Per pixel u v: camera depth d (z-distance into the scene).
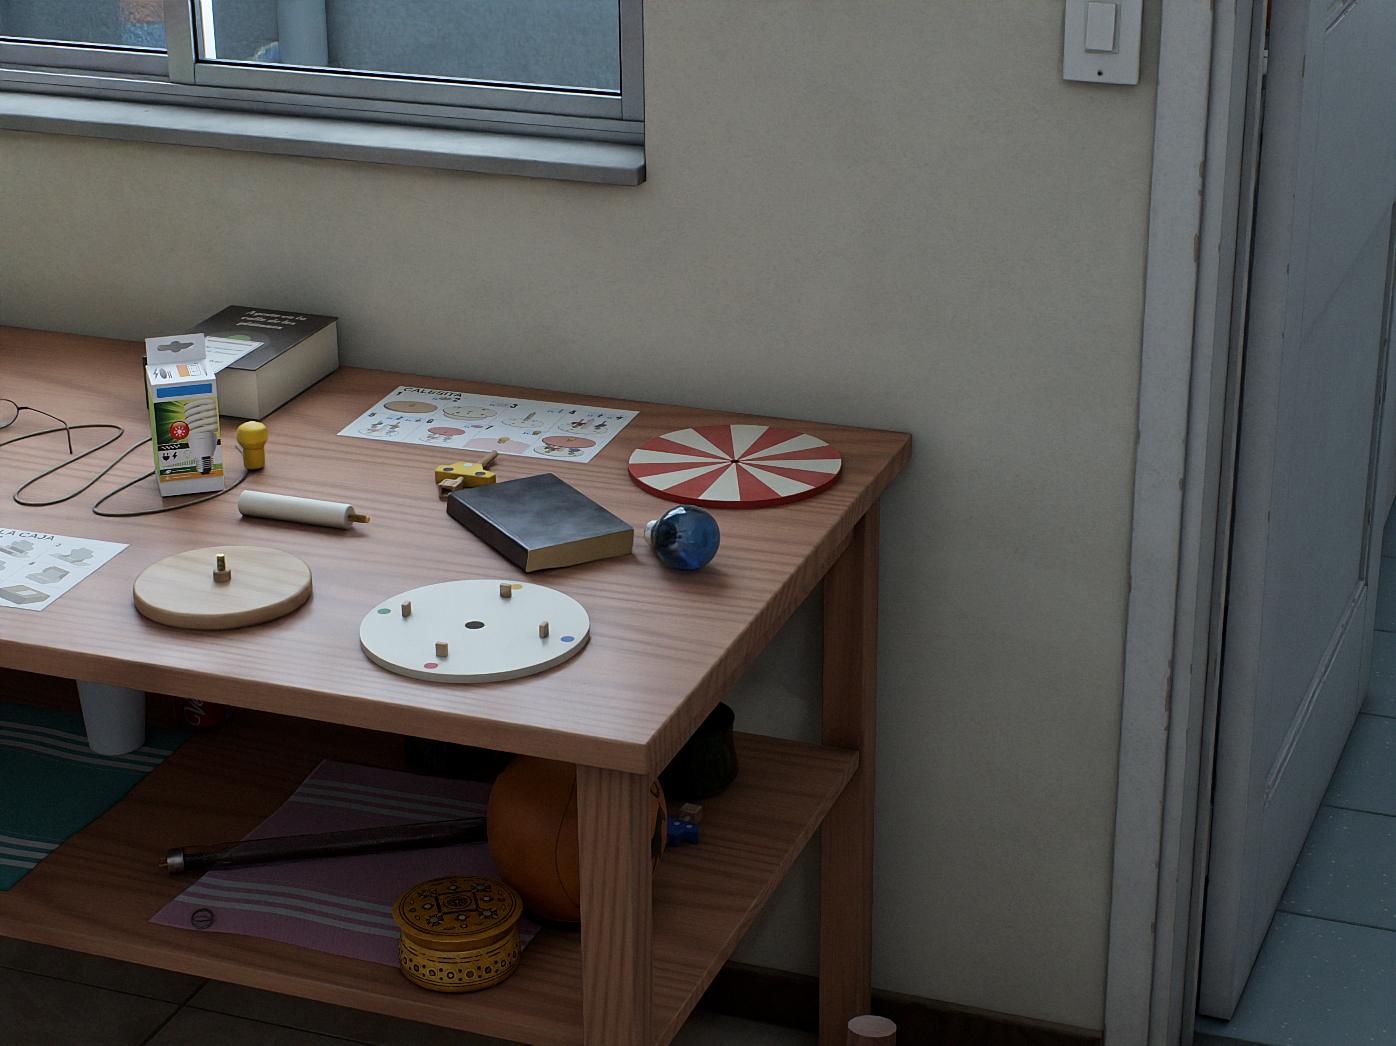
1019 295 2.721
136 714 2.875
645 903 2.274
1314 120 2.810
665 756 2.318
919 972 3.057
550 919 2.539
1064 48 2.598
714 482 2.657
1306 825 3.518
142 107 3.070
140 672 2.305
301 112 3.026
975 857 2.977
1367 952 3.285
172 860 2.630
